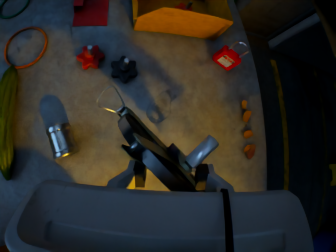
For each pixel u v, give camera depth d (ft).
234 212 0.357
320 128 4.807
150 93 1.124
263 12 3.243
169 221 0.358
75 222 0.360
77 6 1.077
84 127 1.060
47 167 1.018
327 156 4.861
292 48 4.068
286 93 4.508
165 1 1.166
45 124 1.027
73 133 1.049
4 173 0.913
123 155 1.084
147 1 1.145
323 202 4.774
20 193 0.983
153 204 0.399
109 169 1.069
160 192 0.431
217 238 0.317
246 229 0.315
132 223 0.359
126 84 1.106
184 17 0.972
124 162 1.083
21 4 1.021
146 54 1.134
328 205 4.867
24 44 1.021
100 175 1.060
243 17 3.635
